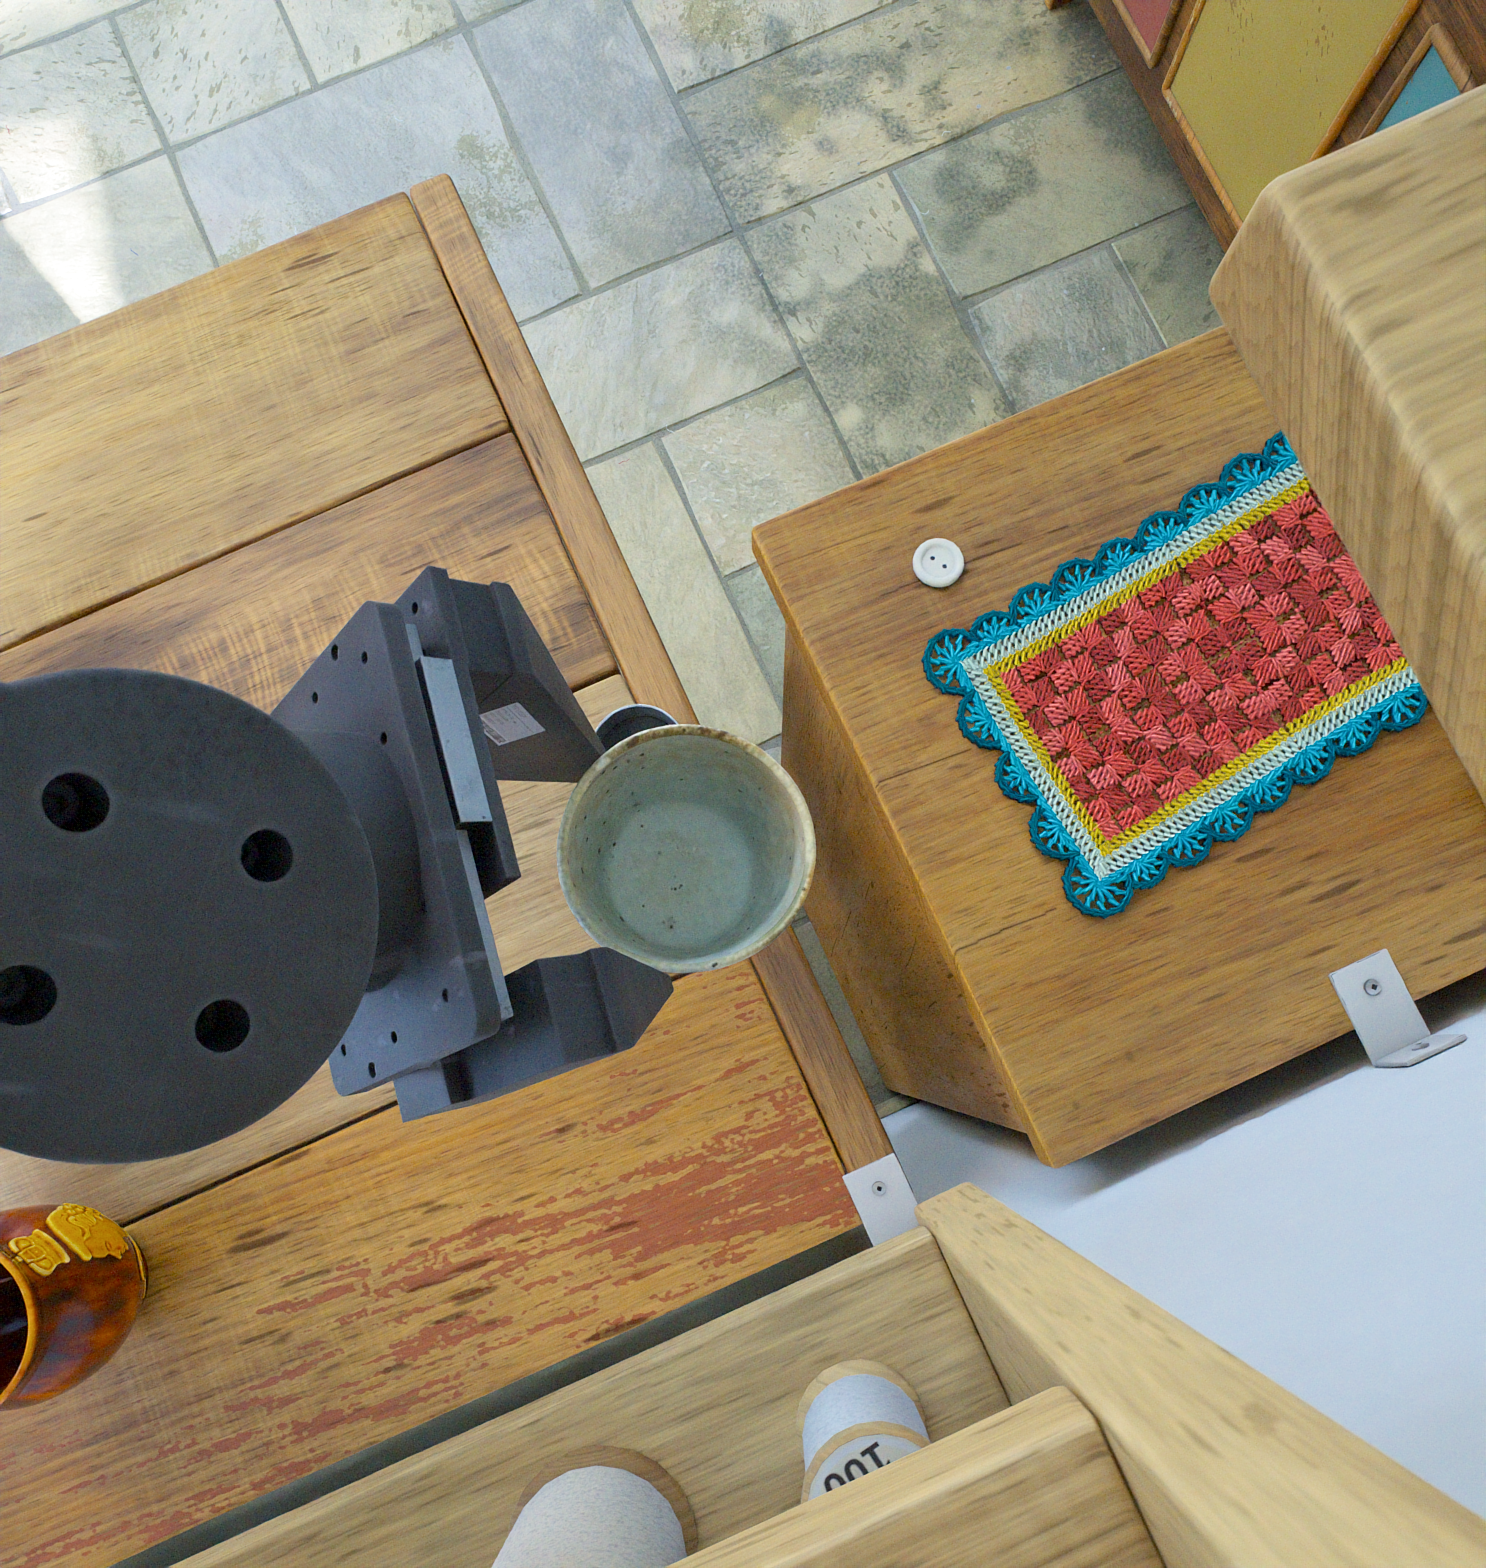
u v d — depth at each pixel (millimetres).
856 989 1170
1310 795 520
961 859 518
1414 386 138
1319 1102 489
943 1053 771
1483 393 138
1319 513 536
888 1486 126
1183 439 542
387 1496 240
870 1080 1338
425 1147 585
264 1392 571
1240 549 531
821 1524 124
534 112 1502
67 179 1500
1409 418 138
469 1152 584
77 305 1477
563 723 296
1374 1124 422
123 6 1531
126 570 626
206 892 130
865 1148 581
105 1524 564
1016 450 542
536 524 626
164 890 126
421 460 632
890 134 1491
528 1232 579
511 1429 241
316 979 141
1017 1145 720
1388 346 139
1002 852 518
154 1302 577
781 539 538
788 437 1439
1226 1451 101
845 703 528
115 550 628
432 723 234
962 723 522
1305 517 536
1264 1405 106
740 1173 581
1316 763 517
